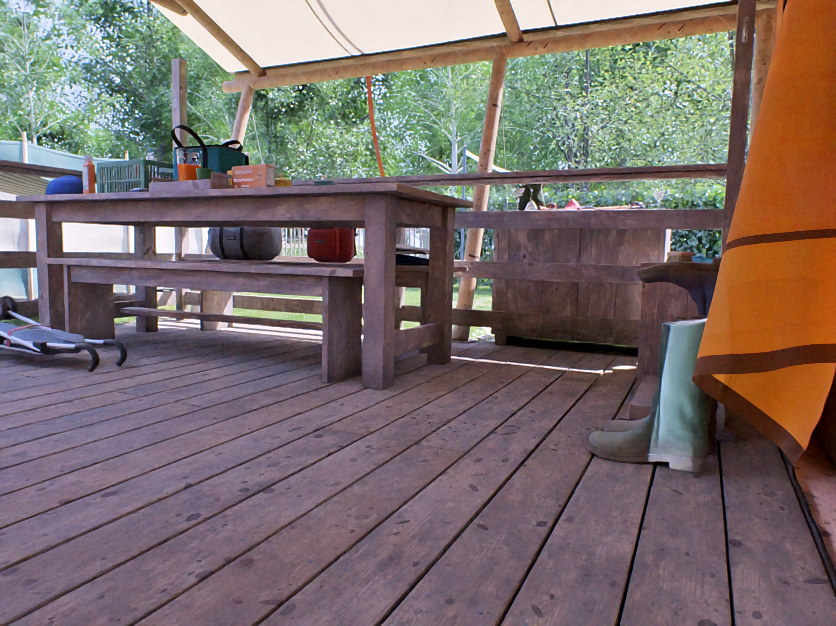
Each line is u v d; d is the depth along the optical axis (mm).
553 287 3256
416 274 3084
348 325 2458
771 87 1202
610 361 2973
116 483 1316
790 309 1204
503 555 1035
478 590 926
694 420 1444
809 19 1169
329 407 1986
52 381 2275
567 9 3602
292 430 1725
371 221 2214
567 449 1609
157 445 1569
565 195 7804
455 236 8430
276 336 3581
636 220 2916
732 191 2711
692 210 2806
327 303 2315
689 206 7330
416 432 1731
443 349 2774
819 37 1168
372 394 2179
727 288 1217
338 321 2387
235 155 3159
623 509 1235
